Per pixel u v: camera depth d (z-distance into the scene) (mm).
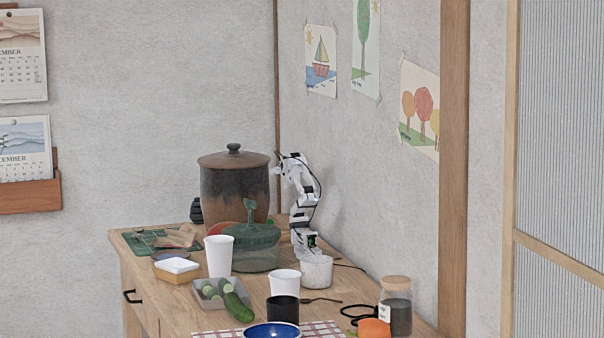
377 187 3652
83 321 4489
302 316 3408
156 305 3531
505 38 2809
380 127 3591
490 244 2965
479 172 2992
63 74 4293
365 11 3626
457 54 3028
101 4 4285
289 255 3939
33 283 4406
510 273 2788
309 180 3894
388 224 3591
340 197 3974
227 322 3368
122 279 4255
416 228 3394
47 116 4301
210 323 3362
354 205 3854
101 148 4384
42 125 4296
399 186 3487
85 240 4432
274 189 4613
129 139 4409
